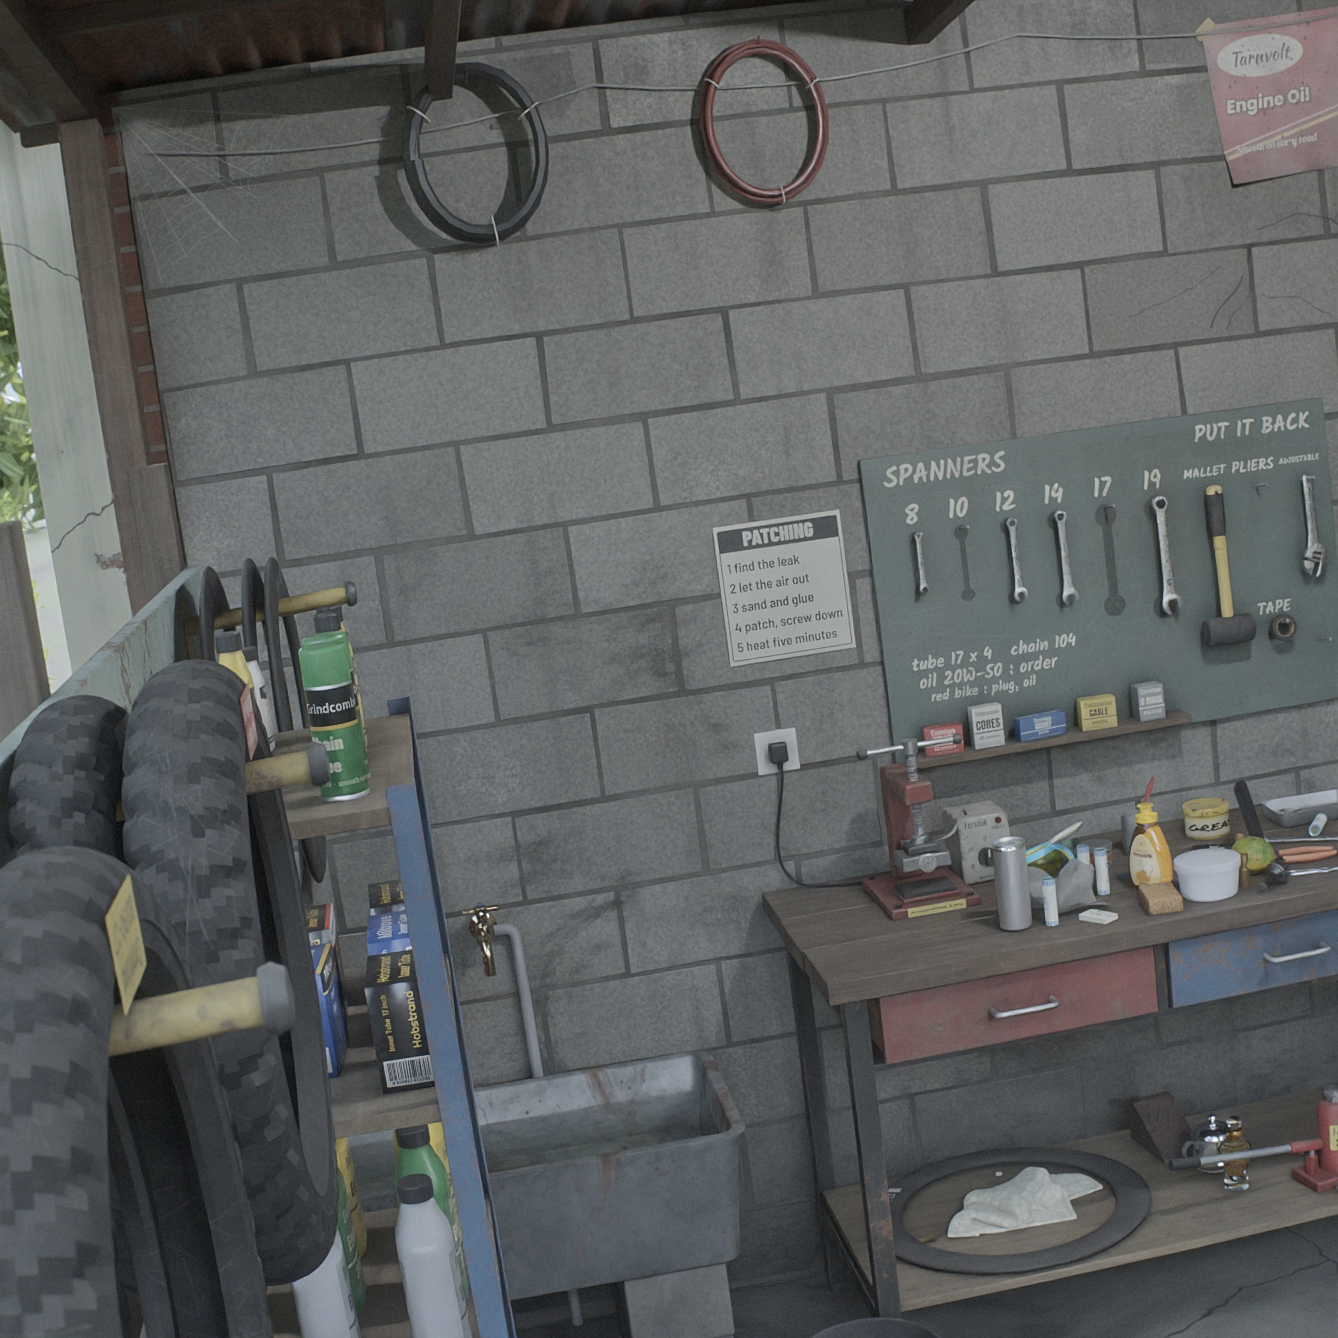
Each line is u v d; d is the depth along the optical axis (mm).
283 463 3764
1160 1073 4168
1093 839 3847
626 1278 3576
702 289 3817
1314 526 3984
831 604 3930
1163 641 4013
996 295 3889
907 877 3863
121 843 1844
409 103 3700
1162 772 4073
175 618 2788
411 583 3827
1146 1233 3631
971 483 3917
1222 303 3949
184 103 3646
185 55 3542
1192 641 4021
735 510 3885
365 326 3748
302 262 3717
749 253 3818
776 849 3991
